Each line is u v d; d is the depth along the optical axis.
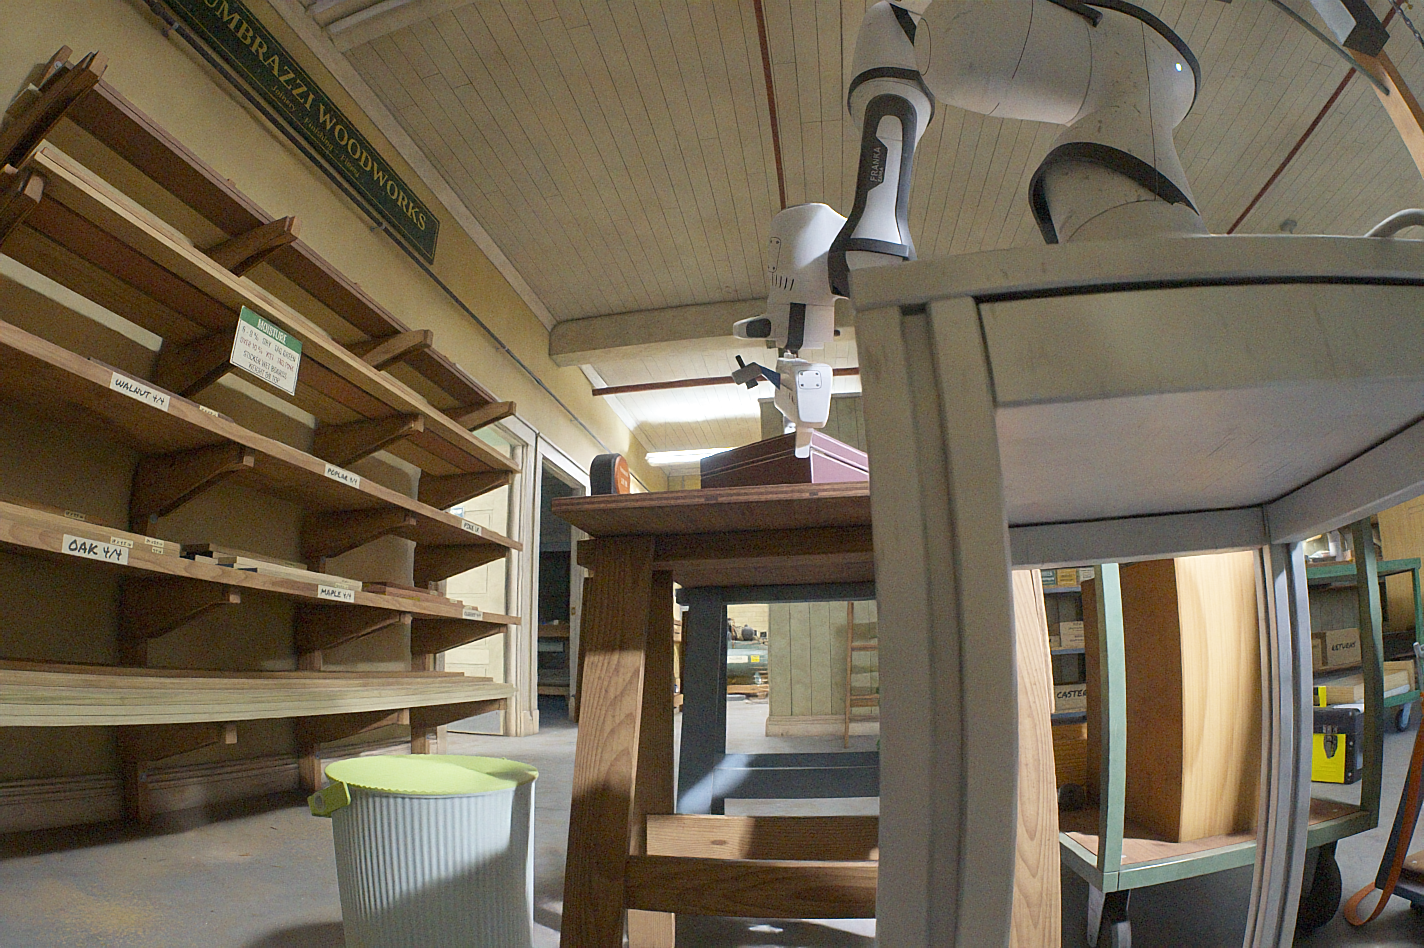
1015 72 0.376
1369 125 1.874
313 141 2.321
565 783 2.721
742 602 1.623
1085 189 0.348
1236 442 0.302
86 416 1.250
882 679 0.181
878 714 4.210
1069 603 4.045
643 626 0.872
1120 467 0.365
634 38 2.470
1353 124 1.934
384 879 0.792
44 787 1.203
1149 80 0.328
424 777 0.904
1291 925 0.368
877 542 0.188
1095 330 0.171
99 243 1.109
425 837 0.805
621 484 0.846
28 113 0.921
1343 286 0.134
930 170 3.279
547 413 5.105
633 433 7.680
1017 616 0.758
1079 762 1.247
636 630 0.873
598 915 0.755
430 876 0.799
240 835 1.529
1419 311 0.119
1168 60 0.337
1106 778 0.745
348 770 0.907
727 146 3.210
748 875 0.741
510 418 4.390
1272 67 1.864
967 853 0.162
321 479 1.928
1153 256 0.163
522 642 4.445
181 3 1.457
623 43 2.498
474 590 4.533
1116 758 0.740
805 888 0.722
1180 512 0.493
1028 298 0.182
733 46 2.514
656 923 1.026
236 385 2.068
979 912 0.157
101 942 0.742
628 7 2.290
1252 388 0.149
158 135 1.213
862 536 0.865
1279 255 0.144
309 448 2.479
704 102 2.883
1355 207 2.541
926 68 0.416
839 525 0.872
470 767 1.018
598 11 2.307
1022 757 0.701
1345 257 0.132
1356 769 1.265
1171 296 0.161
